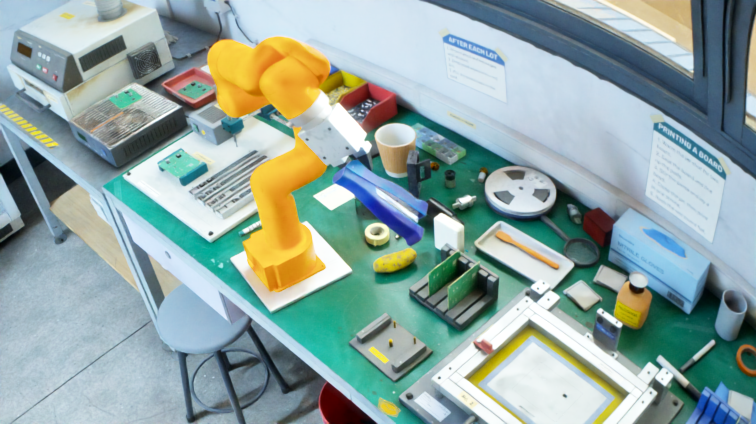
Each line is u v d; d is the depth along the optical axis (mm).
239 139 2106
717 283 1432
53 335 2922
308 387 2527
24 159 2892
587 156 1620
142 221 2026
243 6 2393
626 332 1482
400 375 1540
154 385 2670
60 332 2923
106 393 2696
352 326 1646
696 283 1390
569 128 1611
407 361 1539
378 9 1881
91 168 2274
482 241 1700
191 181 2032
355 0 1928
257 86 1285
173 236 1938
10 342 2954
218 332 2124
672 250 1438
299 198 1923
